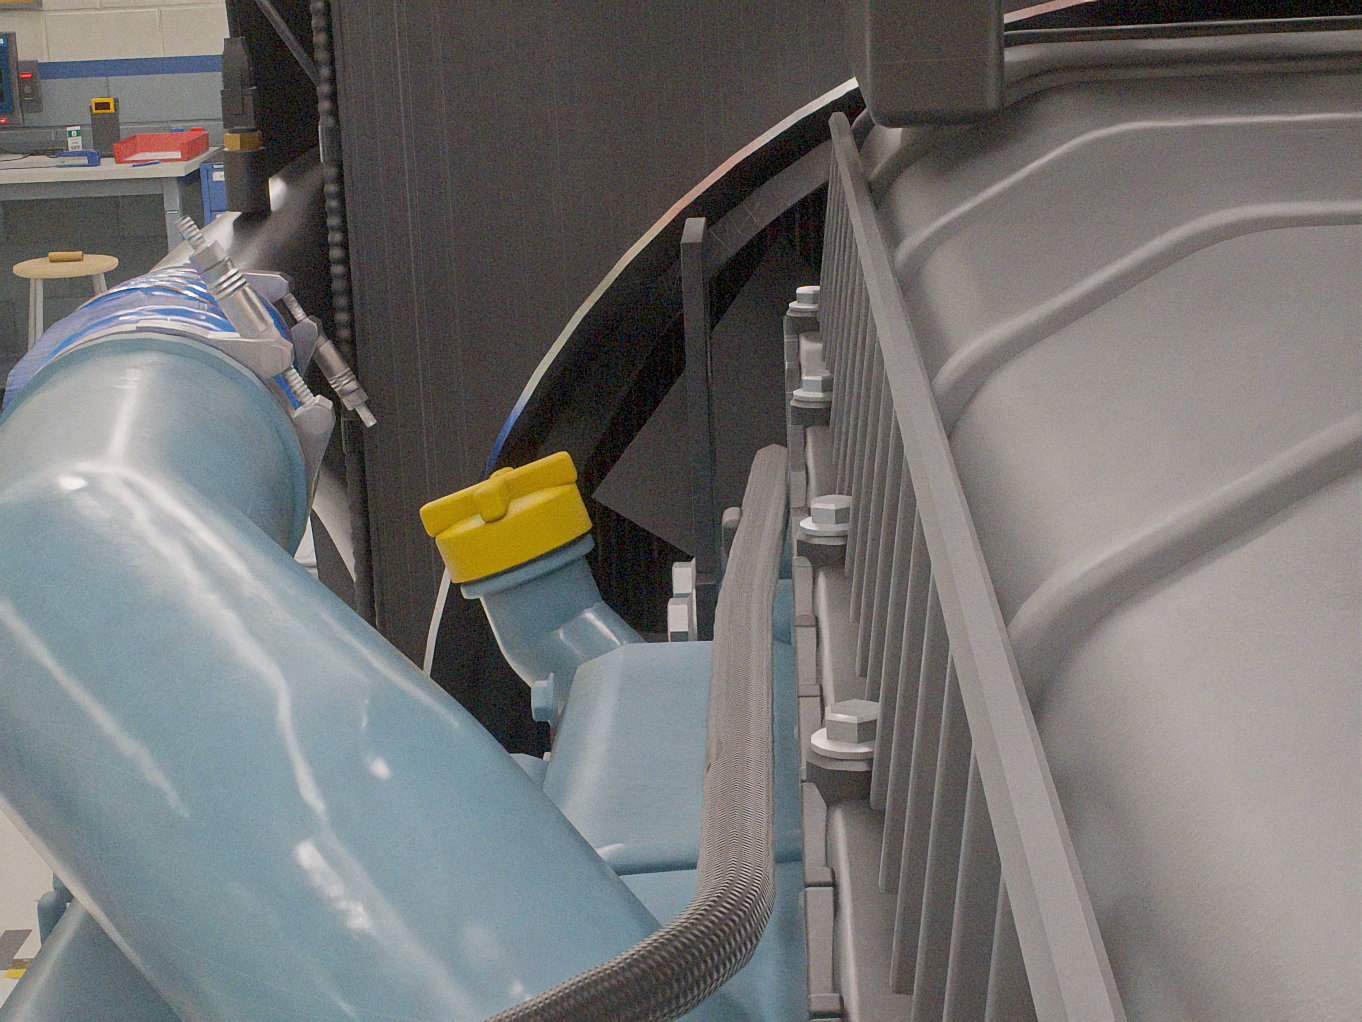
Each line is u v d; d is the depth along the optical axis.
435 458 1.494
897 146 0.939
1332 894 0.250
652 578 1.629
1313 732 0.286
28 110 9.404
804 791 0.552
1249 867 0.265
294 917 0.624
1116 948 0.282
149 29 9.501
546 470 1.142
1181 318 0.483
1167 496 0.391
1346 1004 0.230
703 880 0.595
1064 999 0.243
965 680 0.346
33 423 0.863
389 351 1.481
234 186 1.521
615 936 0.628
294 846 0.630
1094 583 0.360
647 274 1.343
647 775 0.811
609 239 1.463
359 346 1.481
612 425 1.618
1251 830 0.272
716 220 1.343
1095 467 0.426
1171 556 0.359
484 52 1.442
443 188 1.459
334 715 0.654
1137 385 0.457
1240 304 0.469
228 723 0.658
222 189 9.002
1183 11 1.306
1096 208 0.624
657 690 0.894
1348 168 0.611
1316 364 0.410
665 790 0.797
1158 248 0.526
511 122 1.450
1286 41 0.990
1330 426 0.357
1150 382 0.454
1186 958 0.261
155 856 0.652
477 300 1.473
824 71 1.439
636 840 0.757
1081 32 1.038
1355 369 0.398
